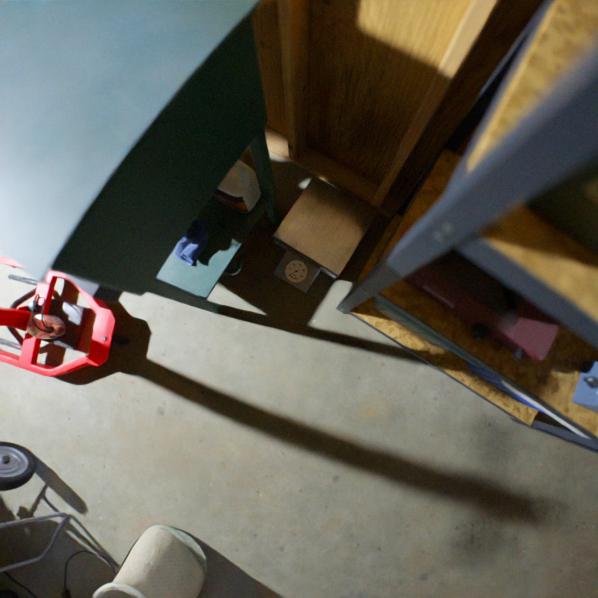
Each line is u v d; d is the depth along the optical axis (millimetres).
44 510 1122
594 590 1059
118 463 1146
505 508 1111
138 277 554
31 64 375
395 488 1129
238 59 438
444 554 1094
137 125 358
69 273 390
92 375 1188
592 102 118
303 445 1154
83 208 346
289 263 1184
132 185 408
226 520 1120
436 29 547
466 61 572
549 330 565
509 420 1153
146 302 1220
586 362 640
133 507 1125
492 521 1106
